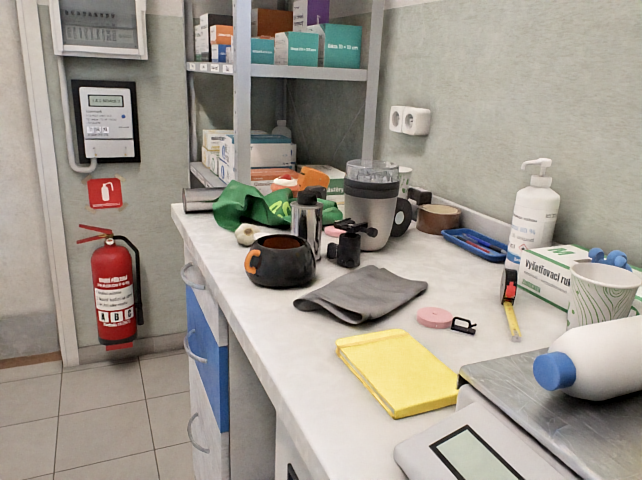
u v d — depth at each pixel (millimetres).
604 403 457
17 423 1848
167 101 2041
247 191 1215
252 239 1002
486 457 421
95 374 2157
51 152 1926
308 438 496
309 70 1368
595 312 626
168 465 1687
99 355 2237
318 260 956
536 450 421
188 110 2038
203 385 1229
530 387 475
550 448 408
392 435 504
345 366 618
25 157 2025
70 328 2151
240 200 1208
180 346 2374
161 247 2209
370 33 1400
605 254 879
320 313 750
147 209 2138
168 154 2104
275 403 585
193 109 2044
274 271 809
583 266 676
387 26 1447
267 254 812
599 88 863
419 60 1322
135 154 2047
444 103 1243
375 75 1443
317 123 1955
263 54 1362
